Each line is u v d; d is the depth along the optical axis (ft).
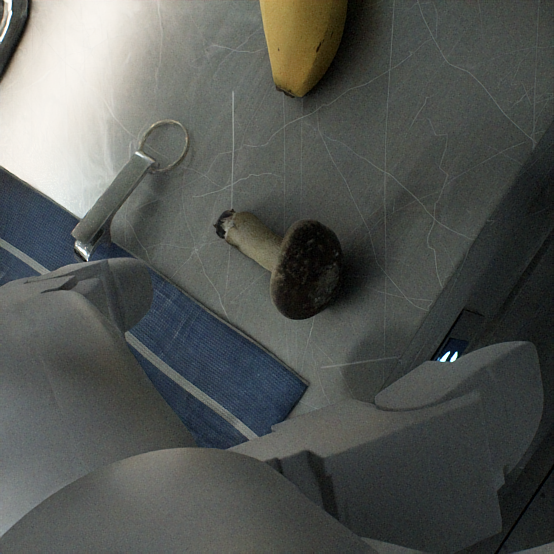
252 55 1.103
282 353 1.028
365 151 1.007
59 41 1.273
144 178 1.166
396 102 0.996
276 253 0.978
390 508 0.454
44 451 0.373
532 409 0.589
